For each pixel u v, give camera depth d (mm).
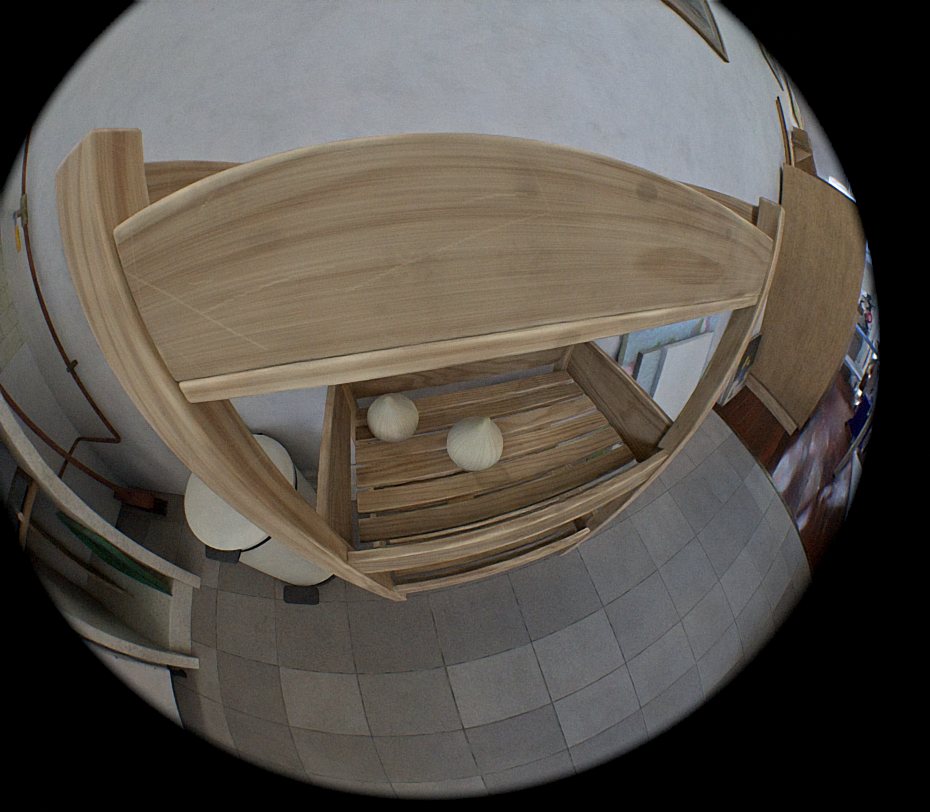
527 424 386
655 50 174
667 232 70
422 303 70
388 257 61
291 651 313
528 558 385
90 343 293
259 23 131
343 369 76
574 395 428
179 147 206
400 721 179
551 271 71
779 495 305
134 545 253
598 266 73
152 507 491
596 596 397
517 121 290
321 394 491
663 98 247
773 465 422
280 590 453
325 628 386
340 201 52
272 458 407
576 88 257
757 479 431
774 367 622
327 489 236
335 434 315
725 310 107
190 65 132
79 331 267
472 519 275
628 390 333
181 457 80
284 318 64
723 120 241
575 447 341
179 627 227
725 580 236
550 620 378
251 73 182
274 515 115
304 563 401
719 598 201
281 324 65
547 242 66
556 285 74
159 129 174
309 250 56
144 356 55
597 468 306
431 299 70
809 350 365
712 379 184
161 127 173
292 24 150
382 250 60
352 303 66
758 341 701
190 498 314
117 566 247
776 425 554
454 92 258
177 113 173
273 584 463
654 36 148
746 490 430
